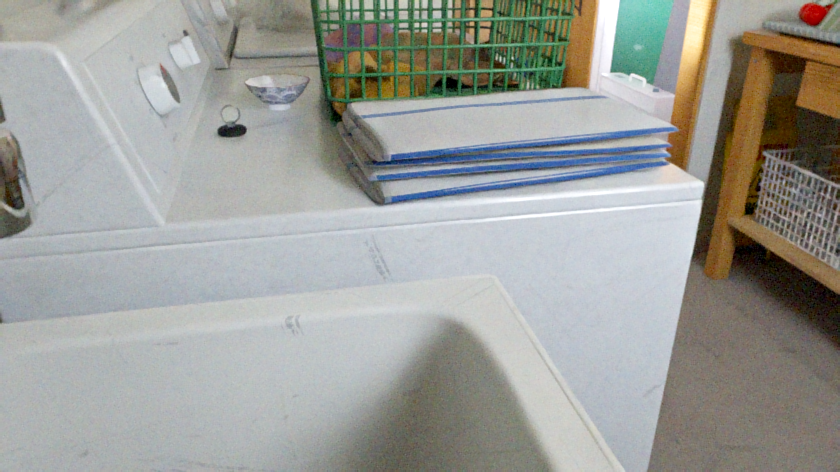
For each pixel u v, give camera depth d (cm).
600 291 69.6
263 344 54.9
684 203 67.1
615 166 67.9
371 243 61.4
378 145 61.7
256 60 125.6
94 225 55.2
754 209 242.2
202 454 58.3
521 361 48.9
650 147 66.3
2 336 51.6
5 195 21.1
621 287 70.0
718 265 233.8
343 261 61.6
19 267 55.3
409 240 62.1
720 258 232.7
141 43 72.6
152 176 57.9
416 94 85.8
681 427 166.7
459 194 63.1
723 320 212.2
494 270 65.6
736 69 225.7
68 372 52.1
